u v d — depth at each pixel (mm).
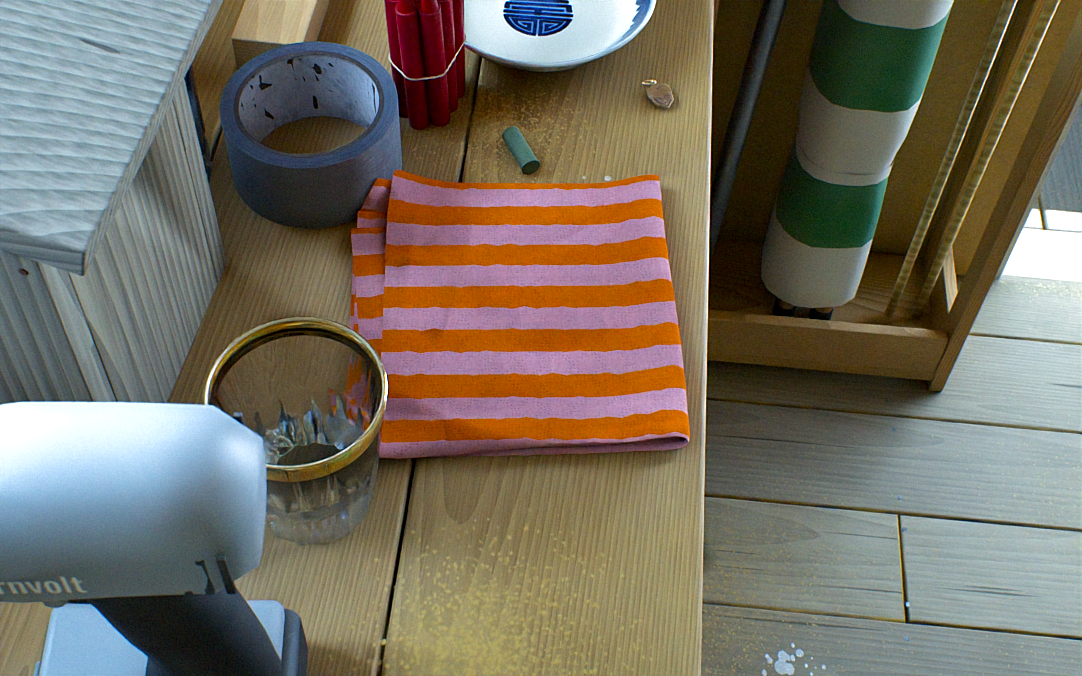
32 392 631
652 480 704
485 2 903
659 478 705
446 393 726
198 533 441
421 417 715
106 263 615
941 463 1774
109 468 441
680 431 706
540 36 885
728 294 1879
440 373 734
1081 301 1940
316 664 640
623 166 833
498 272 775
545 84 873
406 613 656
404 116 849
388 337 747
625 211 801
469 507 691
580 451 711
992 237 1607
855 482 1754
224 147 832
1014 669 1610
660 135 849
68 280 579
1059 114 1437
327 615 654
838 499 1738
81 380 614
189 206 705
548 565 674
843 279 1739
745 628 1630
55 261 510
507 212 802
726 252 1923
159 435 449
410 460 707
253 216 800
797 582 1668
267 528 681
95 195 517
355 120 845
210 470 446
